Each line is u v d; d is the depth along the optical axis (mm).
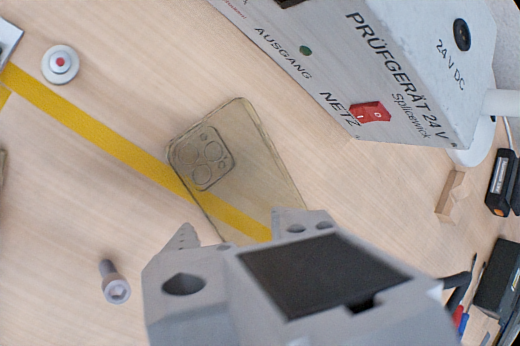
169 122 261
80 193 234
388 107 263
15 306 214
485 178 552
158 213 265
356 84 259
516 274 579
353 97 280
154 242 266
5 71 195
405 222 428
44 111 214
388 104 259
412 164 420
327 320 50
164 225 269
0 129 200
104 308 251
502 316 588
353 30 204
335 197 356
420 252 459
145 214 260
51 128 218
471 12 238
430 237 468
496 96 419
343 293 57
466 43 230
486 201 551
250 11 243
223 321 83
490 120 490
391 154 395
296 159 325
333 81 274
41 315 225
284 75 307
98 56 228
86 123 230
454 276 110
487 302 575
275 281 63
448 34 218
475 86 245
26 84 205
